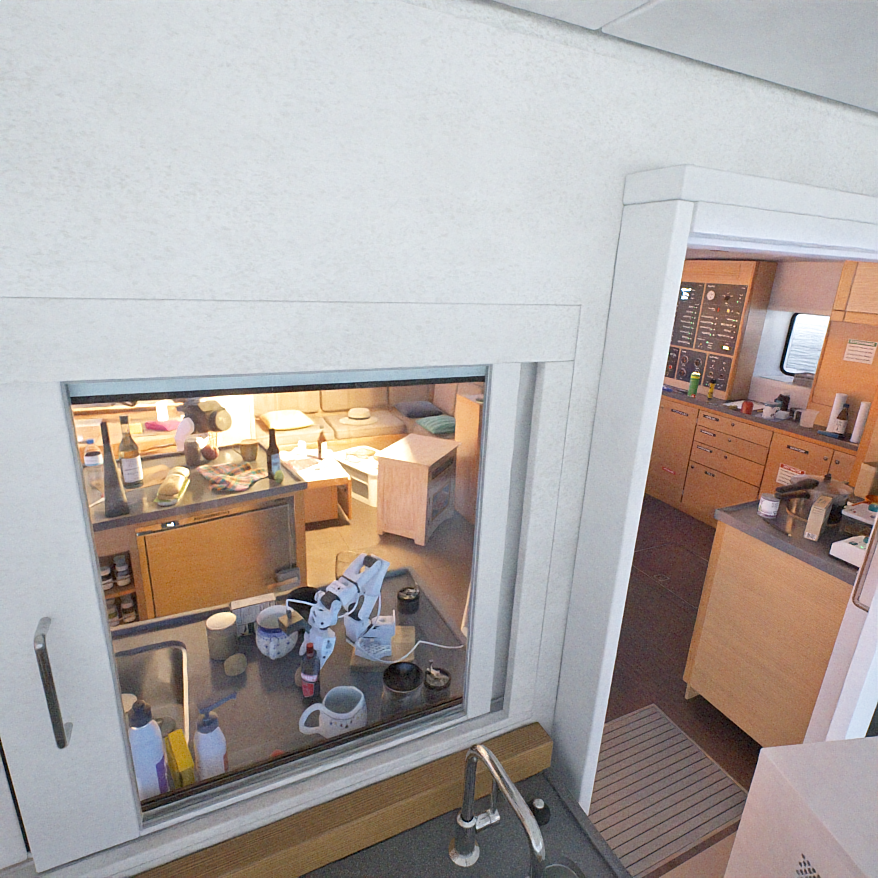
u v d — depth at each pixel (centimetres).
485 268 72.3
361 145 61.1
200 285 58.3
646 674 258.7
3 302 51.5
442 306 71.3
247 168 57.0
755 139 86.1
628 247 78.3
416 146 63.8
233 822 81.5
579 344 83.0
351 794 89.4
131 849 76.8
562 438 87.2
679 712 237.1
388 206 64.4
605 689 94.9
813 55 69.9
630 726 228.5
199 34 51.9
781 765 105.2
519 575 93.9
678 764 211.8
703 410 409.6
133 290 55.8
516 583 95.0
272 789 87.3
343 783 88.8
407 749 94.7
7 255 50.7
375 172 62.6
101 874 74.4
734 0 57.1
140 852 76.5
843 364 346.4
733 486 392.5
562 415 85.7
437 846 88.8
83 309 54.4
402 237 66.3
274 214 59.4
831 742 111.0
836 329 348.2
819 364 359.1
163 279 56.7
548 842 90.2
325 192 61.0
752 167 87.5
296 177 59.2
